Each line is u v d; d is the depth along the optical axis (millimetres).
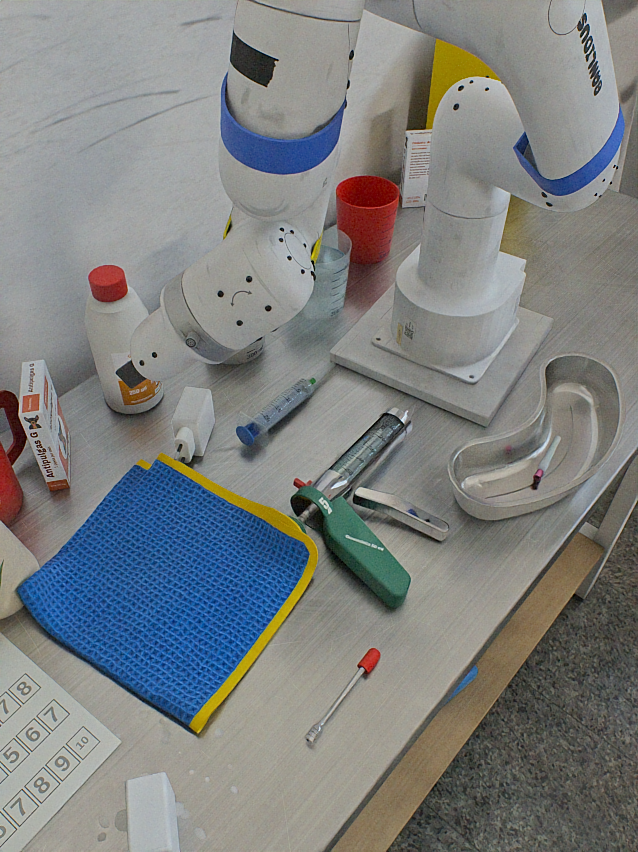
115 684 585
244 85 471
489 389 793
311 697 580
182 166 817
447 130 660
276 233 550
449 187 689
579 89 493
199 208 868
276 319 563
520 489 722
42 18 621
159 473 712
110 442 758
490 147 633
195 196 854
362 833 1113
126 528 675
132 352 604
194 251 897
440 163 682
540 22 437
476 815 1316
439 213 713
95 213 759
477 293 770
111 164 745
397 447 758
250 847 508
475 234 714
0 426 802
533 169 584
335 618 626
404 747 557
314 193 515
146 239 829
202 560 652
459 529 689
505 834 1296
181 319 571
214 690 574
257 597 628
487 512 675
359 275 958
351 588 646
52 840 510
